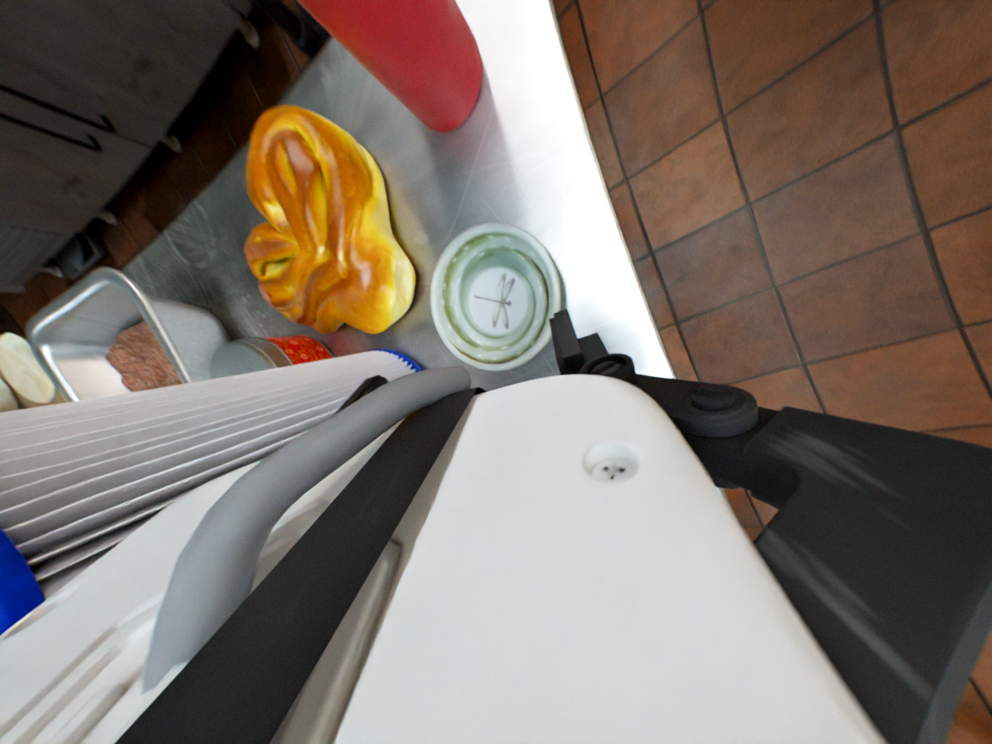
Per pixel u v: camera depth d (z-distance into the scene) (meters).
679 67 0.830
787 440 0.054
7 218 1.517
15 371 0.464
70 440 0.124
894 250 0.775
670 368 0.212
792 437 0.054
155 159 1.537
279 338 0.297
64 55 1.100
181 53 1.145
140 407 0.143
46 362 0.358
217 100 1.349
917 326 0.788
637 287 0.209
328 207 0.229
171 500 0.131
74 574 0.113
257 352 0.266
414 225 0.256
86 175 1.415
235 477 0.067
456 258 0.230
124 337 0.361
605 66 0.879
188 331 0.321
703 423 0.059
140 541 0.061
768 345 0.874
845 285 0.807
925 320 0.783
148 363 0.378
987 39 0.705
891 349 0.807
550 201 0.217
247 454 0.164
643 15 0.838
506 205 0.227
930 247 0.763
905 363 0.806
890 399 0.826
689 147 0.848
